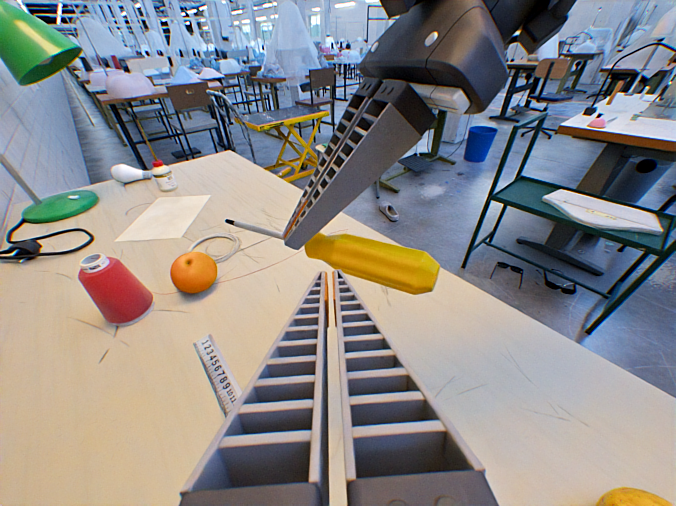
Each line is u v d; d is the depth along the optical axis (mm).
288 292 444
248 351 361
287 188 759
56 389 330
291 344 91
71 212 669
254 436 60
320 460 55
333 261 187
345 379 74
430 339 365
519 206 1229
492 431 279
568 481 246
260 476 63
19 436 291
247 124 2130
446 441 59
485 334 368
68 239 594
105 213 682
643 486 241
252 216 643
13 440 288
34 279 493
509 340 360
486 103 114
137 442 283
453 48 106
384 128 140
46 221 650
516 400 301
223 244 557
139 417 302
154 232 602
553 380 317
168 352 365
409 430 59
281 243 552
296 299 431
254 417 67
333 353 354
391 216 2034
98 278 351
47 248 570
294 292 443
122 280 374
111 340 383
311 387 75
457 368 332
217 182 810
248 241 562
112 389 328
